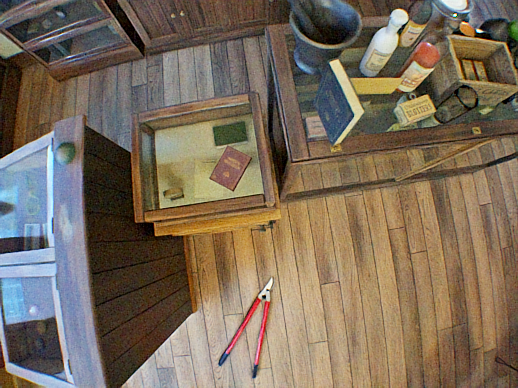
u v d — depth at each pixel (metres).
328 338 1.655
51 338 0.911
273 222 1.367
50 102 2.006
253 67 1.962
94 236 0.776
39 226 0.981
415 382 1.574
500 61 0.670
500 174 1.764
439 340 1.611
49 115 1.987
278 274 1.732
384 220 1.755
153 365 1.666
